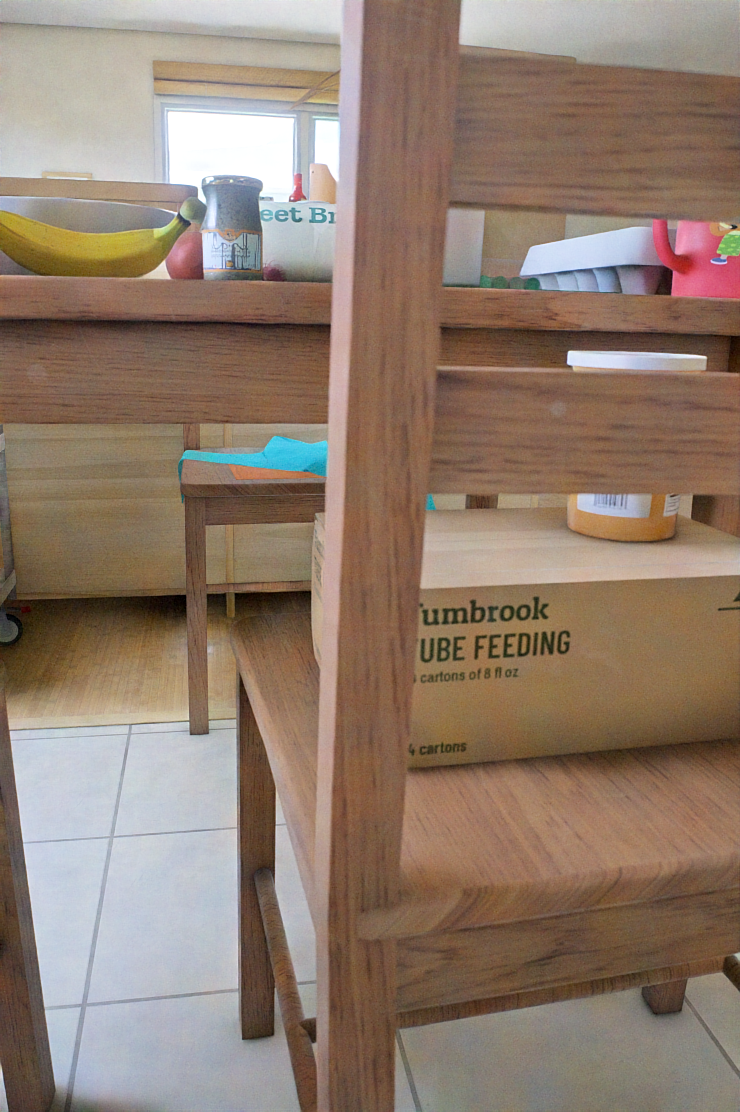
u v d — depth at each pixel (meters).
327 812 0.399
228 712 1.655
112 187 1.911
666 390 0.356
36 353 0.666
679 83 0.314
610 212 0.328
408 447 0.337
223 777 1.426
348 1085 0.429
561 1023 0.931
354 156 0.299
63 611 2.206
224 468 1.616
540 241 1.116
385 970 0.423
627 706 0.564
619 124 0.315
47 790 1.370
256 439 2.094
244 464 1.646
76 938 1.042
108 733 1.566
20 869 0.744
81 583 2.106
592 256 0.918
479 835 0.474
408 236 0.309
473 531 0.655
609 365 0.601
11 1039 0.769
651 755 0.567
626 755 0.566
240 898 0.851
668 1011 0.946
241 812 0.825
